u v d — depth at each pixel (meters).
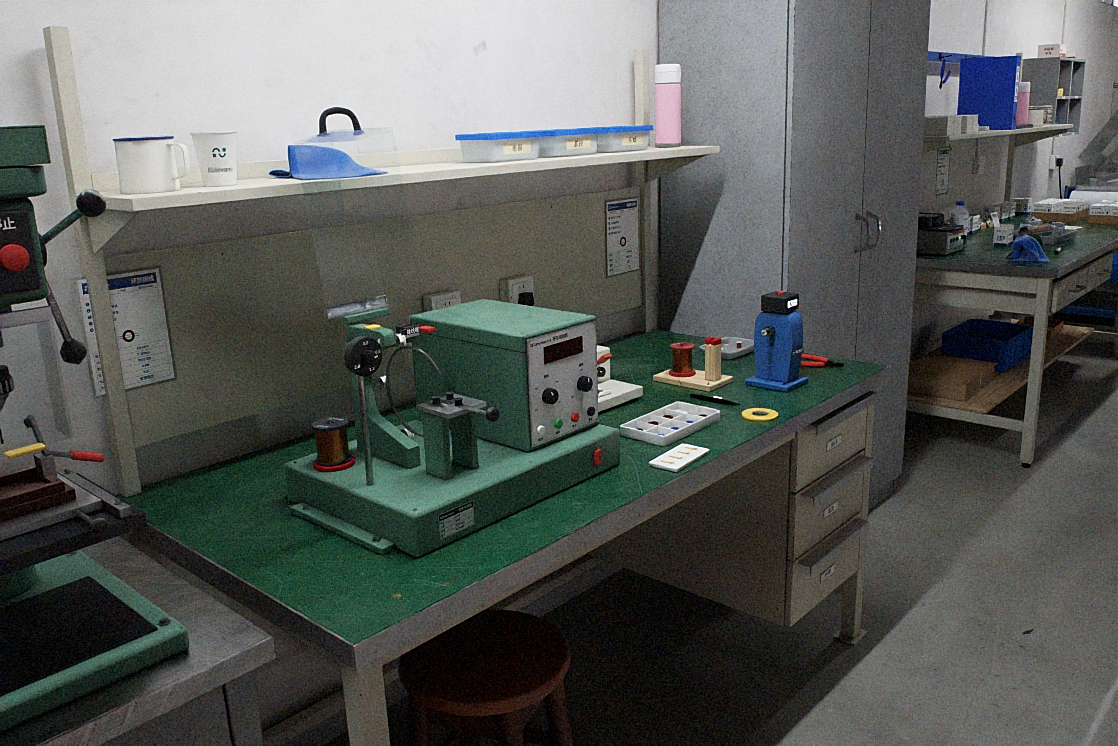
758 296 2.561
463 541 1.410
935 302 3.687
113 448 1.610
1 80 1.426
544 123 2.336
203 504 1.582
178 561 1.521
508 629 1.668
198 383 1.706
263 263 1.768
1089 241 3.930
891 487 3.356
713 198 2.590
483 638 1.641
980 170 4.659
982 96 4.100
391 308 2.014
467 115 2.144
